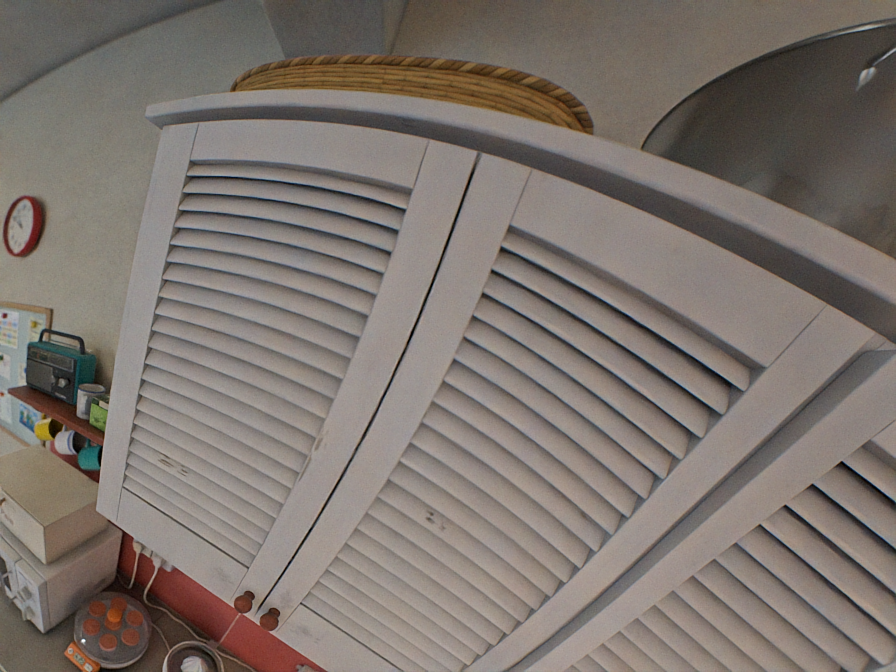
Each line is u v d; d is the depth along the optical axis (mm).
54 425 1012
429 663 349
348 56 104
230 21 223
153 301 378
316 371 315
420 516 299
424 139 121
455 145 116
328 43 177
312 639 459
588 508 164
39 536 807
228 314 344
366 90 122
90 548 961
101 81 408
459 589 293
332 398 319
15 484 877
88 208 659
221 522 486
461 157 113
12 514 863
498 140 87
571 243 95
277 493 405
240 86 181
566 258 106
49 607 920
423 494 288
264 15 196
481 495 249
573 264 105
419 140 124
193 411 428
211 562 522
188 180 270
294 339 313
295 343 312
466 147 111
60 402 882
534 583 224
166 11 236
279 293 294
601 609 169
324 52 195
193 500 493
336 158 174
